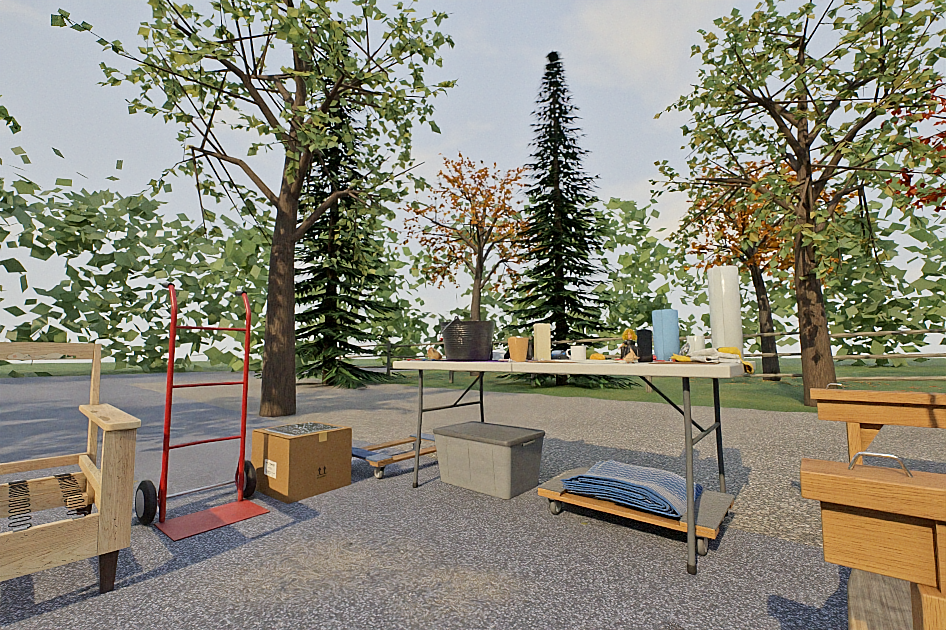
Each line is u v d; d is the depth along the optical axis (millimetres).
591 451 3218
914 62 4529
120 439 1334
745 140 6052
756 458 2942
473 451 2290
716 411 1928
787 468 2677
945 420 1447
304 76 4174
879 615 702
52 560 1191
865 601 745
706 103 5948
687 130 6126
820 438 3577
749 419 4639
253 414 5293
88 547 1254
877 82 4847
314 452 2247
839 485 523
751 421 4504
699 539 1534
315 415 5198
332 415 5194
